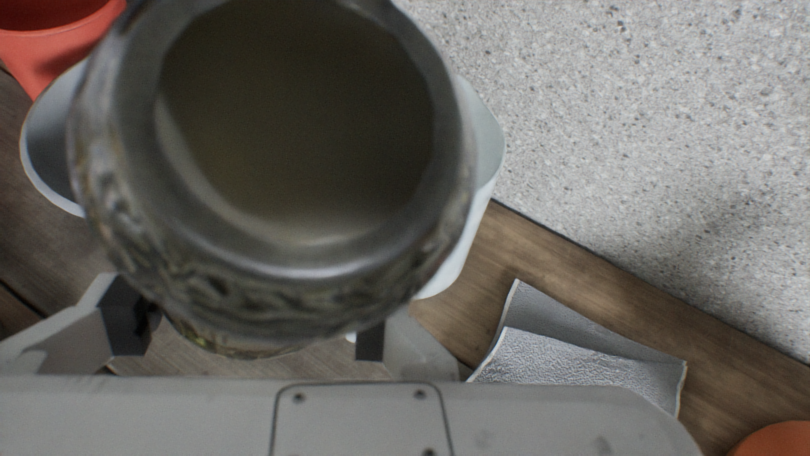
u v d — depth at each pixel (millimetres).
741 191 374
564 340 430
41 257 457
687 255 436
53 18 571
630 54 354
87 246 465
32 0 550
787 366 432
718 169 373
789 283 400
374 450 106
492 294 457
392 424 111
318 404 114
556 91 405
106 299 149
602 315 451
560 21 367
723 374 425
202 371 406
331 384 119
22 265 452
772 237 383
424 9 424
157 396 112
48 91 445
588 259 483
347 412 113
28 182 503
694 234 419
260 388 116
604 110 392
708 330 447
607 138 406
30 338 134
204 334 137
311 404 113
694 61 335
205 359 412
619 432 113
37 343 133
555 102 412
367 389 119
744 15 304
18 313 427
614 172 423
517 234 496
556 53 384
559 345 418
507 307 445
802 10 287
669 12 324
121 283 155
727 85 333
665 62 345
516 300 449
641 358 424
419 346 141
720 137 357
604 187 438
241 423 108
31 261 454
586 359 414
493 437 110
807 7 285
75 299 436
